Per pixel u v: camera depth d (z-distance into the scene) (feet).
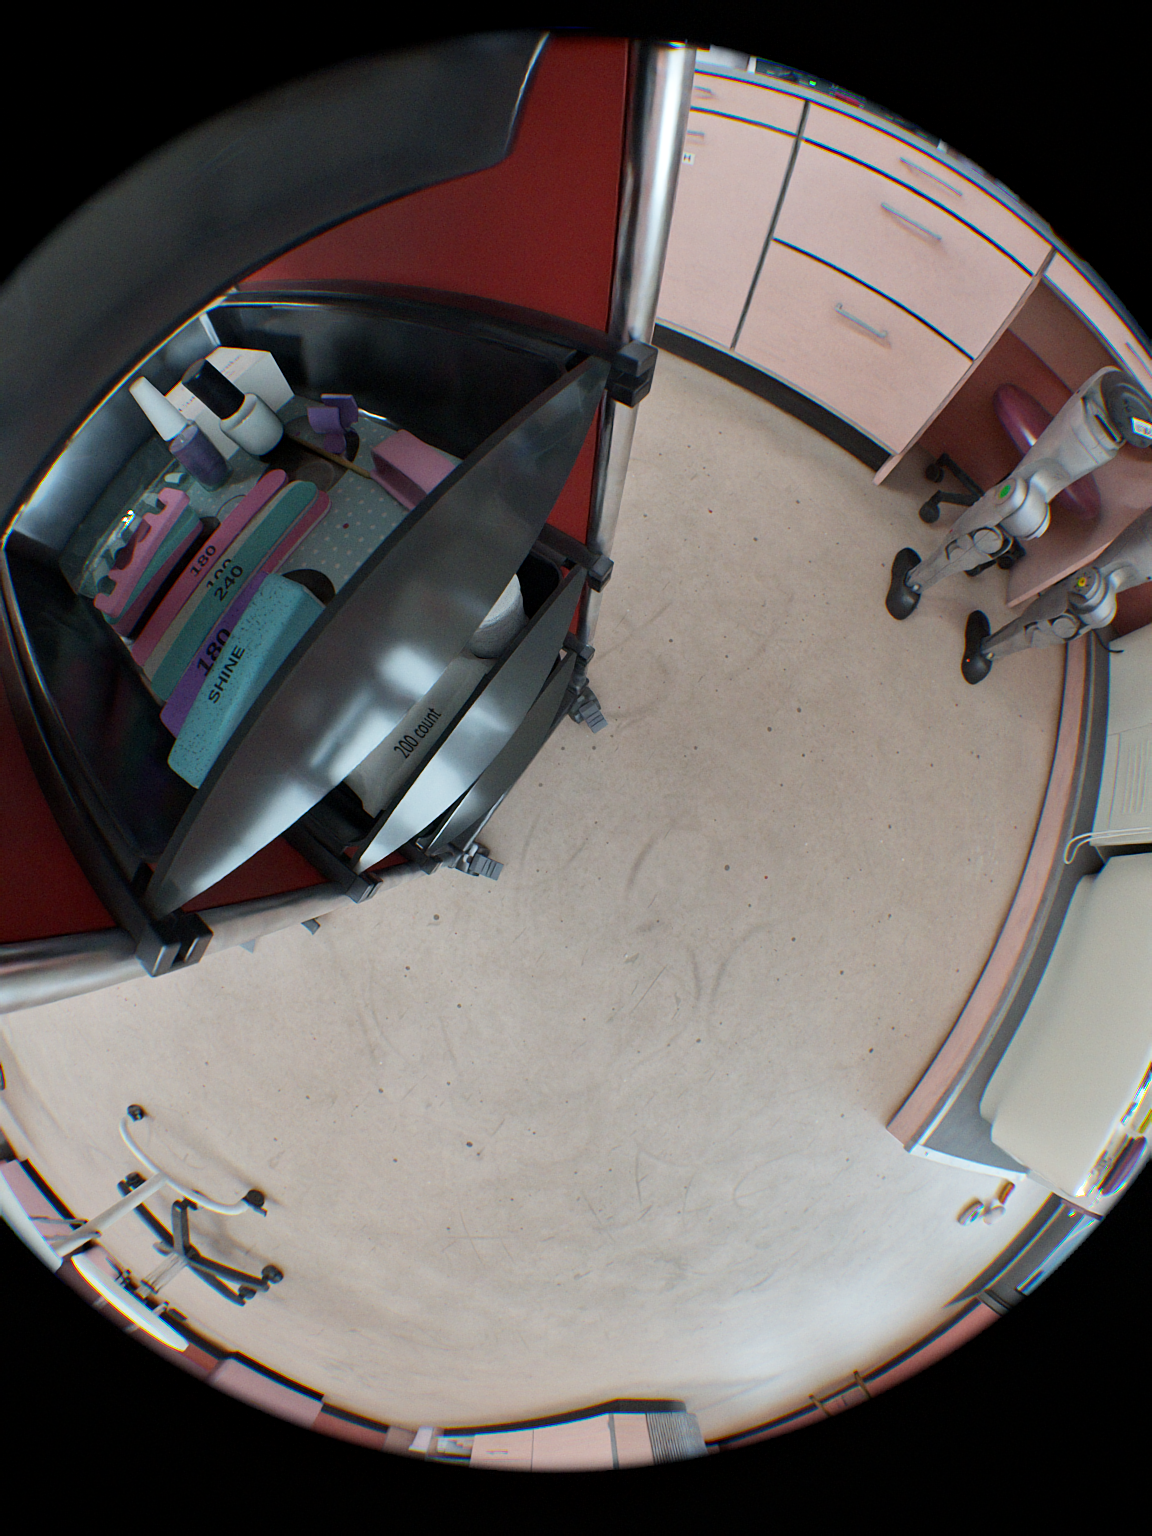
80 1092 1.822
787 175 0.860
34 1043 1.858
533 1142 1.947
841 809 2.239
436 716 1.150
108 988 2.038
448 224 0.355
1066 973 1.431
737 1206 1.819
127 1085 1.897
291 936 2.144
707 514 2.545
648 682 2.361
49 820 0.344
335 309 0.521
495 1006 2.090
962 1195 1.607
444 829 1.453
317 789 0.448
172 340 0.563
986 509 1.479
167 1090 1.922
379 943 2.144
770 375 2.410
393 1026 2.067
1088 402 0.570
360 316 0.524
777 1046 2.024
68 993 0.226
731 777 2.274
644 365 0.444
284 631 0.511
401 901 2.181
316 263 0.481
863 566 2.496
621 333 0.440
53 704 0.402
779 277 1.617
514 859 2.215
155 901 0.358
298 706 0.409
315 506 0.697
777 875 2.186
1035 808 2.208
